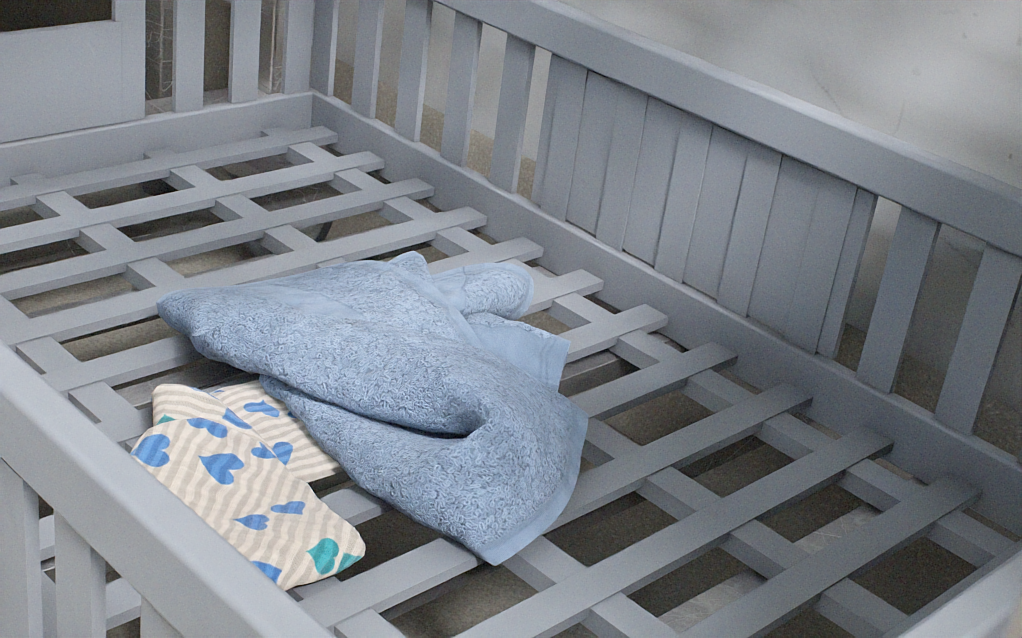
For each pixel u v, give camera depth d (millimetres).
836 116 637
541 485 546
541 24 742
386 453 552
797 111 643
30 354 625
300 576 504
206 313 618
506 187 799
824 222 653
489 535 532
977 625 330
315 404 583
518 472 540
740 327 700
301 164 862
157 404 571
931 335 752
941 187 601
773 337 687
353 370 574
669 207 717
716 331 711
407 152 848
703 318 715
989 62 691
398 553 751
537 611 516
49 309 683
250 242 982
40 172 790
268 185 811
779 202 670
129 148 823
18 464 369
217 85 1182
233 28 843
